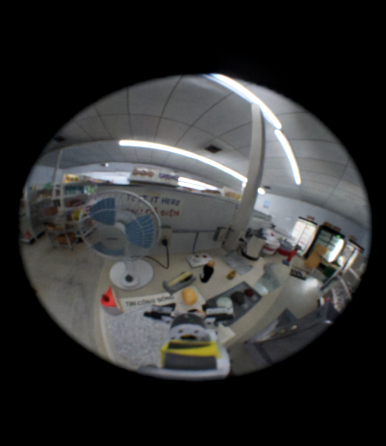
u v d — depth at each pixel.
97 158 1.700
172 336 0.051
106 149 1.310
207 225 0.594
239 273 0.450
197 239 0.611
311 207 2.377
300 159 0.712
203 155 2.252
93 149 0.987
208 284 0.374
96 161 1.940
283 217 3.927
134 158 2.576
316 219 2.184
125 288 0.238
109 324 0.074
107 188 0.260
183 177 6.208
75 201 0.951
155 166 3.654
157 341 0.078
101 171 3.588
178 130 1.054
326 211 1.612
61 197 0.571
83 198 1.372
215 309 0.128
